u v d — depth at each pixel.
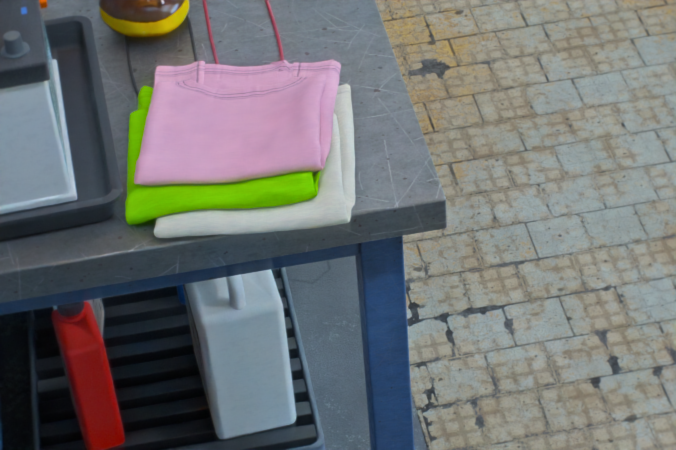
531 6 3.432
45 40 1.742
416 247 2.900
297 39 1.861
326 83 1.775
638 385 2.621
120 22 1.850
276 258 1.692
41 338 2.632
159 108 1.732
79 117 1.775
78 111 1.783
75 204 1.615
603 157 3.050
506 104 3.189
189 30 1.882
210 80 1.801
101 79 1.768
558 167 3.038
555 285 2.804
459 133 3.131
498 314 2.761
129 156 1.694
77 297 1.679
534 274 2.828
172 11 1.845
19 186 1.643
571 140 3.094
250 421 2.424
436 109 3.193
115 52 1.865
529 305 2.772
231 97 1.769
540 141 3.098
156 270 1.632
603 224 2.912
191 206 1.617
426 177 1.665
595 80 3.227
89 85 1.811
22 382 2.715
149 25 1.843
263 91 1.770
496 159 3.066
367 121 1.740
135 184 1.659
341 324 2.767
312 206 1.615
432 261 2.869
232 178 1.637
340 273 2.861
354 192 1.644
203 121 1.722
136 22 1.841
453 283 2.824
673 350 2.674
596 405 2.595
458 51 3.330
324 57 1.832
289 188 1.620
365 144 1.711
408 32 3.391
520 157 3.066
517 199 2.978
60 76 1.834
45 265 1.604
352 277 2.851
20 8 1.625
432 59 3.315
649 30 3.343
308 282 2.849
